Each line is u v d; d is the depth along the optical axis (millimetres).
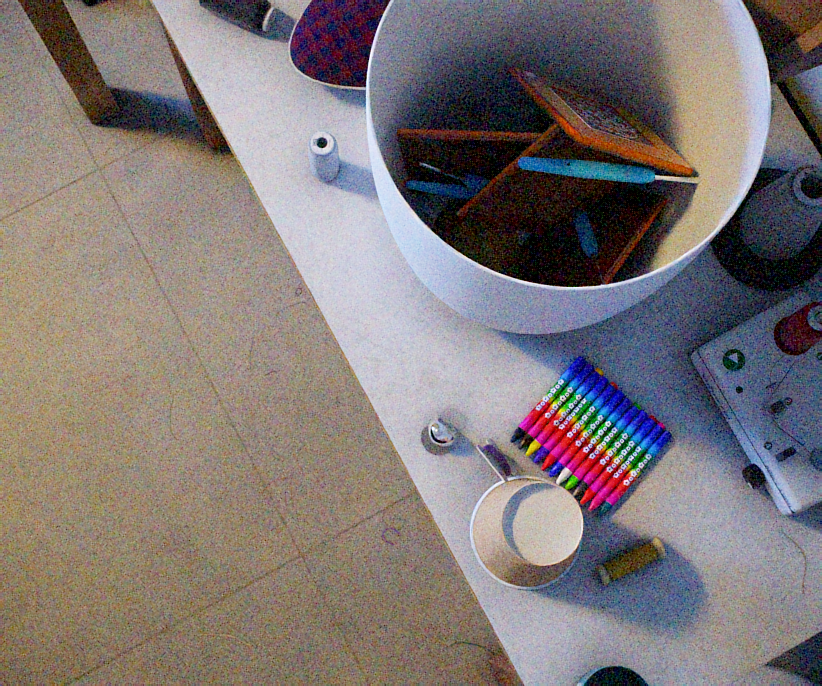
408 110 1045
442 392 1129
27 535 1834
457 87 1085
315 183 1159
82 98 1845
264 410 1869
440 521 1109
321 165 1111
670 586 1102
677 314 1143
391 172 1049
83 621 1815
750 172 859
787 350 1088
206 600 1822
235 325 1890
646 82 1040
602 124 992
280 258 1908
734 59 907
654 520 1112
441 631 1819
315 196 1157
